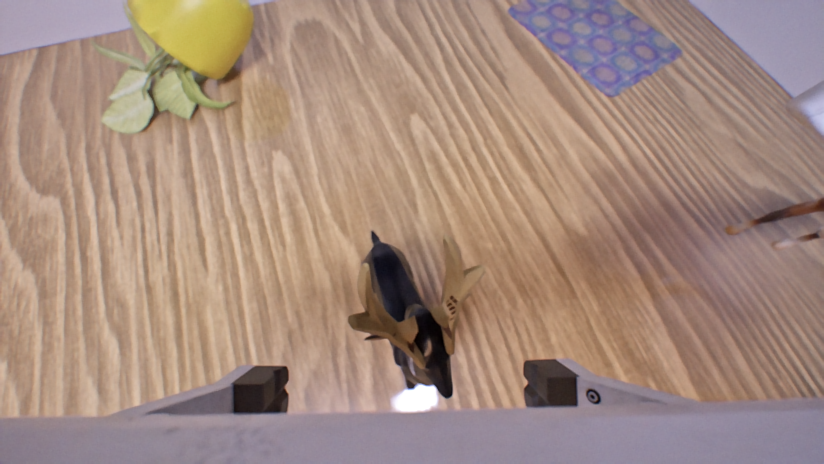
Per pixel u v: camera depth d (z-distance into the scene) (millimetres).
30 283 356
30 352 329
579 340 355
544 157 452
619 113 491
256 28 535
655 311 371
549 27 562
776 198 440
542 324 361
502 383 335
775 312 376
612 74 521
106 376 323
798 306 380
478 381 335
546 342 353
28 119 445
